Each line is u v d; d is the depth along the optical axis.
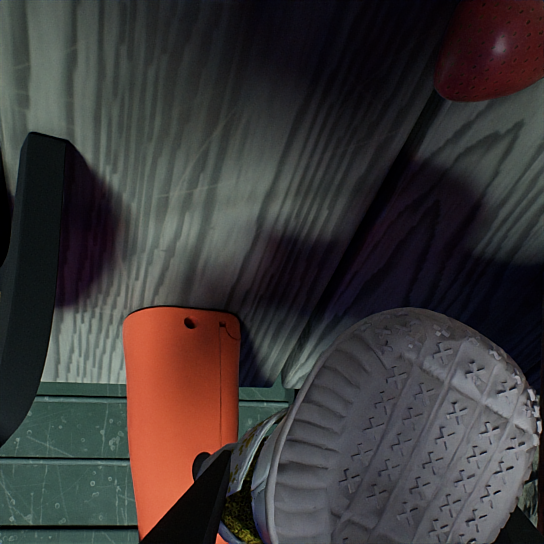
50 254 0.219
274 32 0.206
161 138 0.241
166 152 0.247
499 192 0.271
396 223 0.286
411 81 0.223
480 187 0.268
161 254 0.299
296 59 0.214
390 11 0.201
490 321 0.359
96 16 0.199
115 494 1.049
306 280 0.320
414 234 0.293
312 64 0.216
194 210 0.274
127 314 0.341
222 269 0.310
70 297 0.326
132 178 0.257
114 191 0.263
